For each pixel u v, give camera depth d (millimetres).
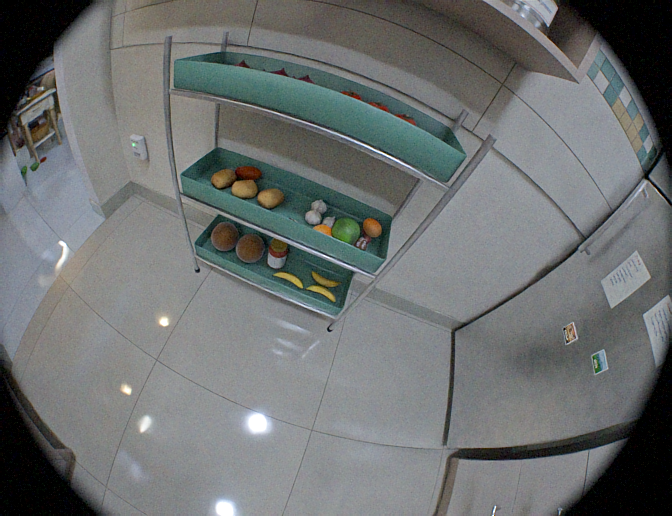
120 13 243
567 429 272
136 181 902
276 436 606
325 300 838
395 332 984
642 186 201
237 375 693
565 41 124
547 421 351
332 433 661
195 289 819
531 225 552
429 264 810
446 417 787
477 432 576
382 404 772
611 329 282
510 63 279
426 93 409
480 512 322
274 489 482
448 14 241
